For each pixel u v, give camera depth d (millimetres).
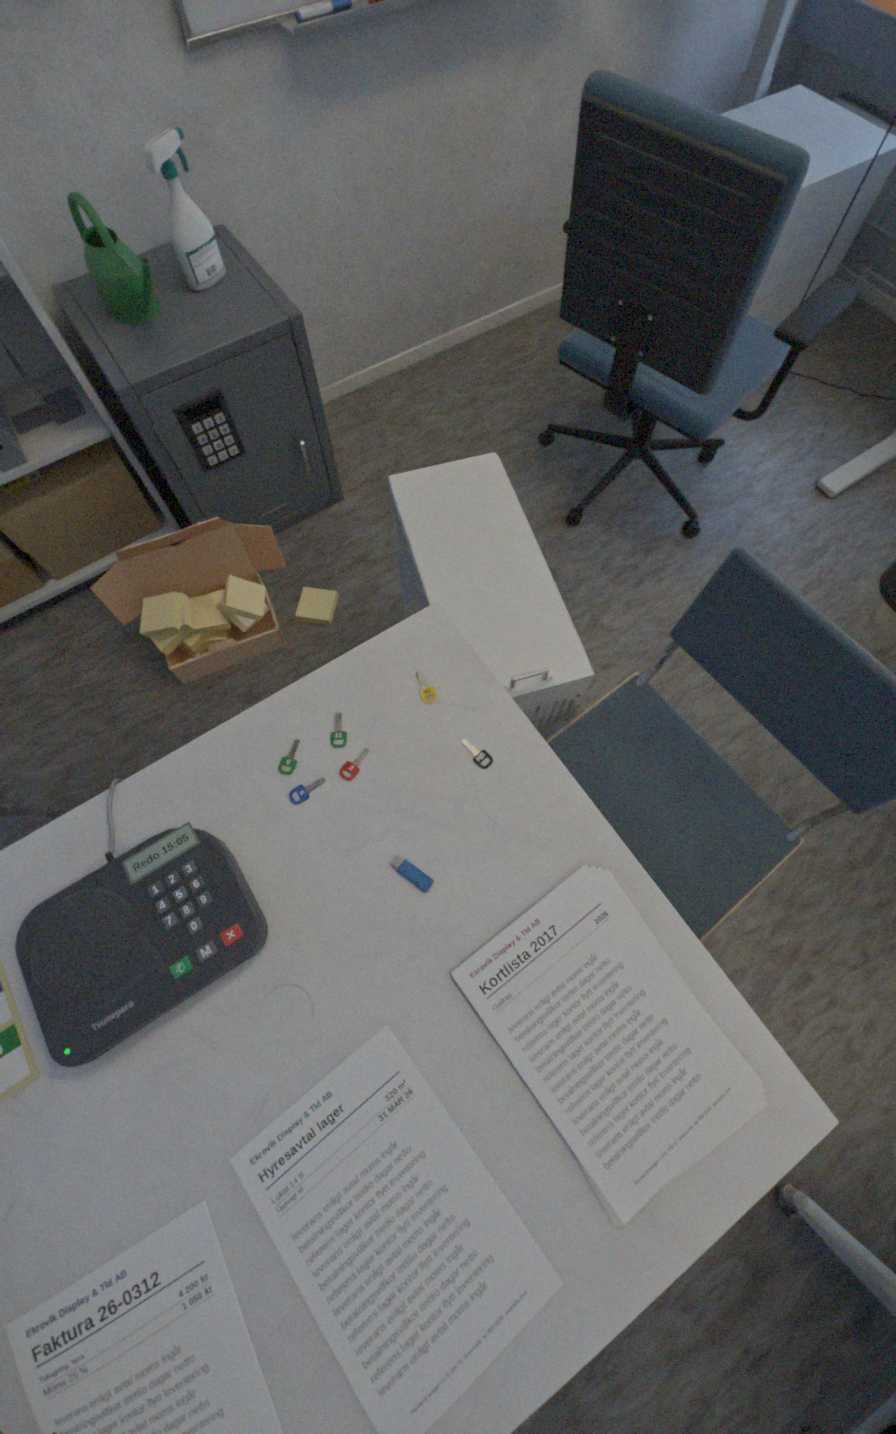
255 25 1229
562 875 729
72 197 1168
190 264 1321
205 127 1330
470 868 733
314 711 819
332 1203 599
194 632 1607
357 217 1666
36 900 721
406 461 1980
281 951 697
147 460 1888
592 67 1701
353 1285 572
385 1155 615
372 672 842
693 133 937
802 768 1546
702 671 1661
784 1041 1296
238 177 1437
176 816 762
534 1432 1051
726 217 984
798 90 1809
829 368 2153
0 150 1178
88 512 1594
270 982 683
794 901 1413
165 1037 661
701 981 680
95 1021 638
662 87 1871
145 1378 546
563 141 1829
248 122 1365
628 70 1767
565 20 1565
